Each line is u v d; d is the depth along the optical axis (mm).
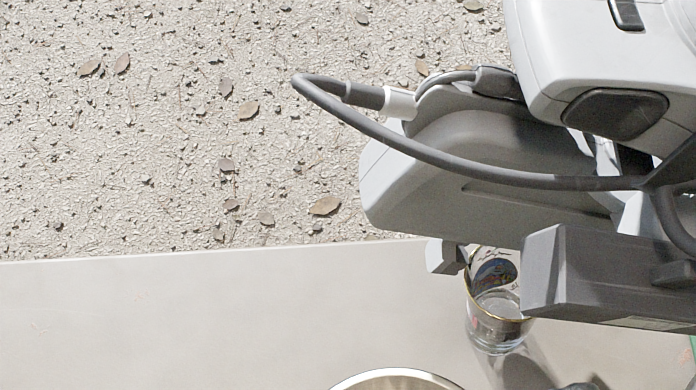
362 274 482
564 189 271
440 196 324
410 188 317
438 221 341
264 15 1817
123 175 1641
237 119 1690
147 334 469
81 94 1733
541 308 278
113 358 463
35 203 1618
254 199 1609
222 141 1672
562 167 312
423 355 459
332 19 1807
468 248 488
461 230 350
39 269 489
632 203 316
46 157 1665
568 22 256
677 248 292
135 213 1602
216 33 1797
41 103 1725
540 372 453
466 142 294
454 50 1761
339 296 476
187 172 1641
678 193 278
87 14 1831
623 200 320
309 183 1623
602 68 249
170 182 1631
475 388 450
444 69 1739
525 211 340
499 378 452
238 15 1815
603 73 248
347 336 465
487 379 452
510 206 335
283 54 1767
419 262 484
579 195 336
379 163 329
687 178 272
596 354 457
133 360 462
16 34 1810
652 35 257
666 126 264
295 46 1776
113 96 1728
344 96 287
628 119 263
